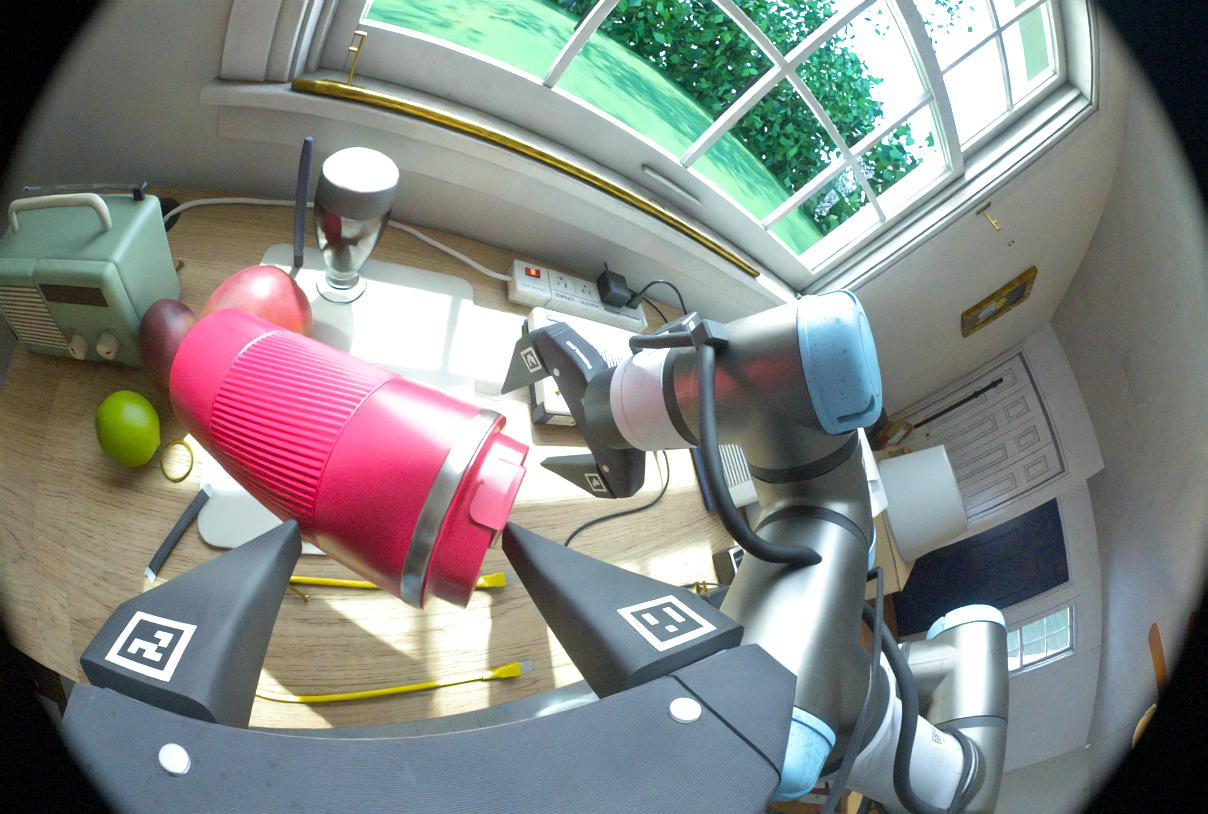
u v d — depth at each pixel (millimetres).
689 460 577
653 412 196
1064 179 366
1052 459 1423
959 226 594
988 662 114
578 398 263
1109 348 701
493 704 265
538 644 320
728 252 630
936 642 164
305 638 203
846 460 147
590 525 421
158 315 151
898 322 1073
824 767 75
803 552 121
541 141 447
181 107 159
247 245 291
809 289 901
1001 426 1860
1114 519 777
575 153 488
